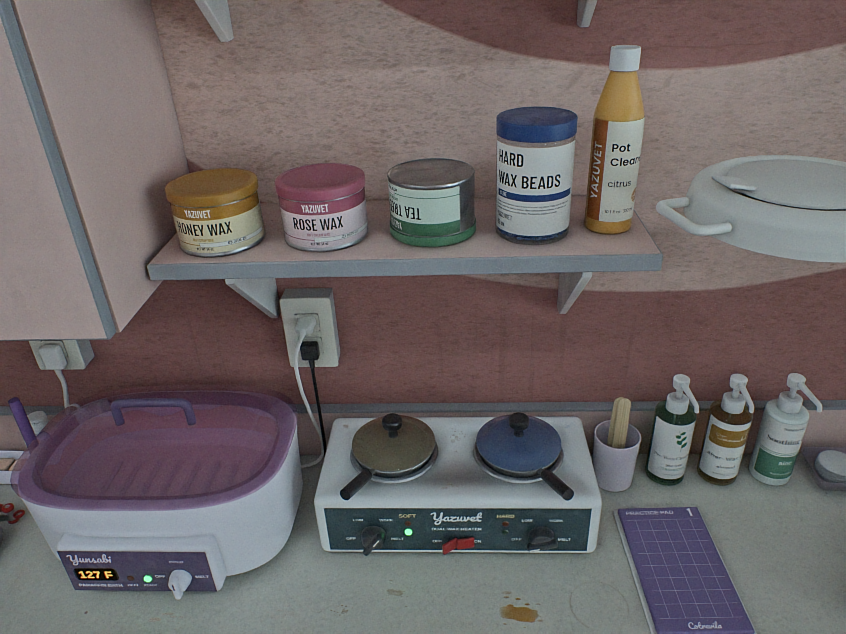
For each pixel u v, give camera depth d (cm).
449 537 89.6
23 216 61.9
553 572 89.4
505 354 101.8
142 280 75.4
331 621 84.5
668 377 102.7
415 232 75.3
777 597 84.7
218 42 80.8
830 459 101.6
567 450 93.6
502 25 78.4
